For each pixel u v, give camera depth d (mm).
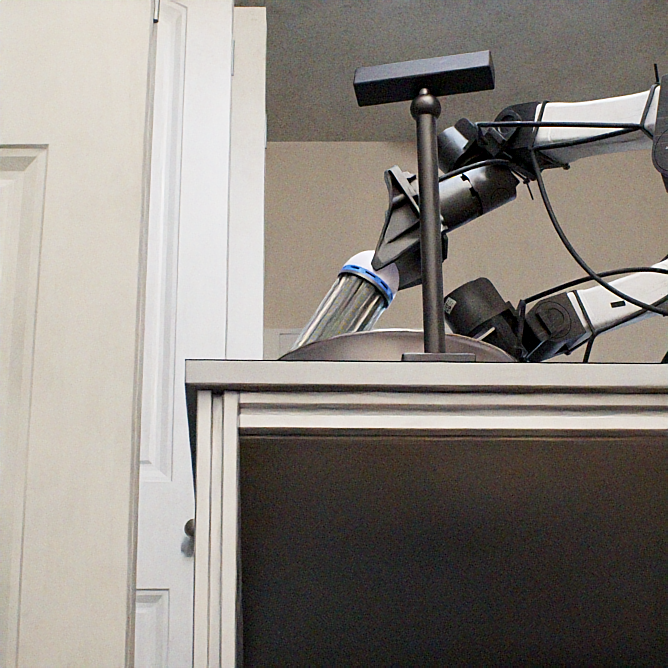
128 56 1405
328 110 4929
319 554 1811
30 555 1234
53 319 1309
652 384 1408
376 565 1849
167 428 2624
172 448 2608
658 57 4681
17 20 1417
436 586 1926
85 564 1232
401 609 2012
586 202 5016
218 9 2928
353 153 5073
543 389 1408
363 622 2064
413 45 4630
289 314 4862
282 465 1564
